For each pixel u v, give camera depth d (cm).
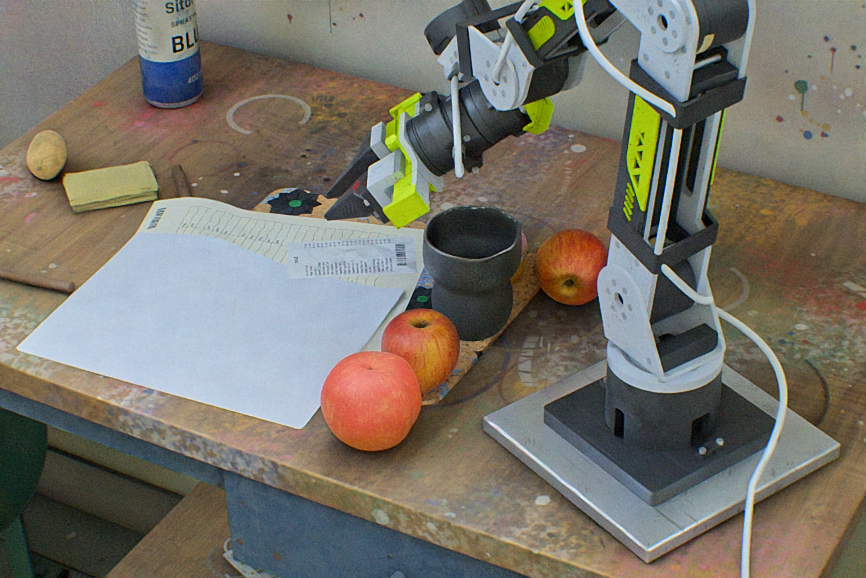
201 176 199.3
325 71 217.7
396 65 215.0
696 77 137.7
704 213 150.1
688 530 150.0
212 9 224.4
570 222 190.0
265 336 174.5
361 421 156.9
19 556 268.0
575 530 152.5
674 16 133.8
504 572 155.1
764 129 195.3
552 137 203.9
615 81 201.5
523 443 159.2
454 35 163.2
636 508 152.0
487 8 164.7
